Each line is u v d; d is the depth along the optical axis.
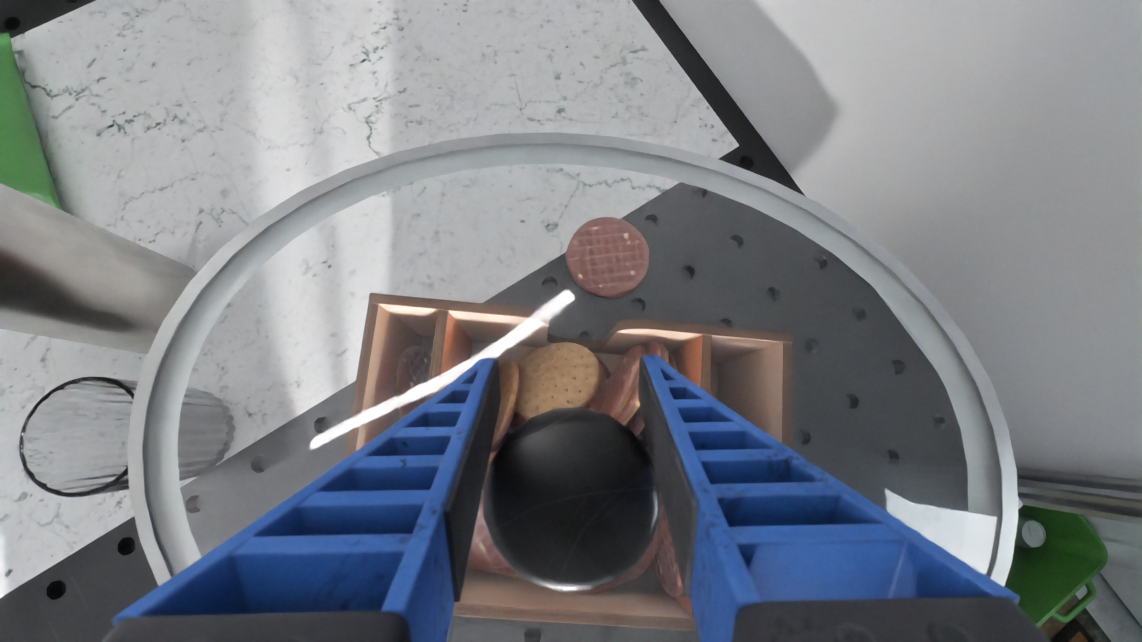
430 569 0.079
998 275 0.343
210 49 0.449
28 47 0.439
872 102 0.353
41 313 0.287
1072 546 1.158
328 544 0.079
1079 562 1.127
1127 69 0.233
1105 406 0.329
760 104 0.447
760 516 0.091
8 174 0.389
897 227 0.393
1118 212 0.266
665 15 0.486
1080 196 0.276
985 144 0.304
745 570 0.073
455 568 0.091
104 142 0.429
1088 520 1.131
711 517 0.084
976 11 0.271
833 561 0.080
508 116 0.456
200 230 0.421
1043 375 0.355
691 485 0.093
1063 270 0.305
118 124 0.432
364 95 0.451
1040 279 0.320
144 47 0.445
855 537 0.079
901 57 0.318
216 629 0.065
